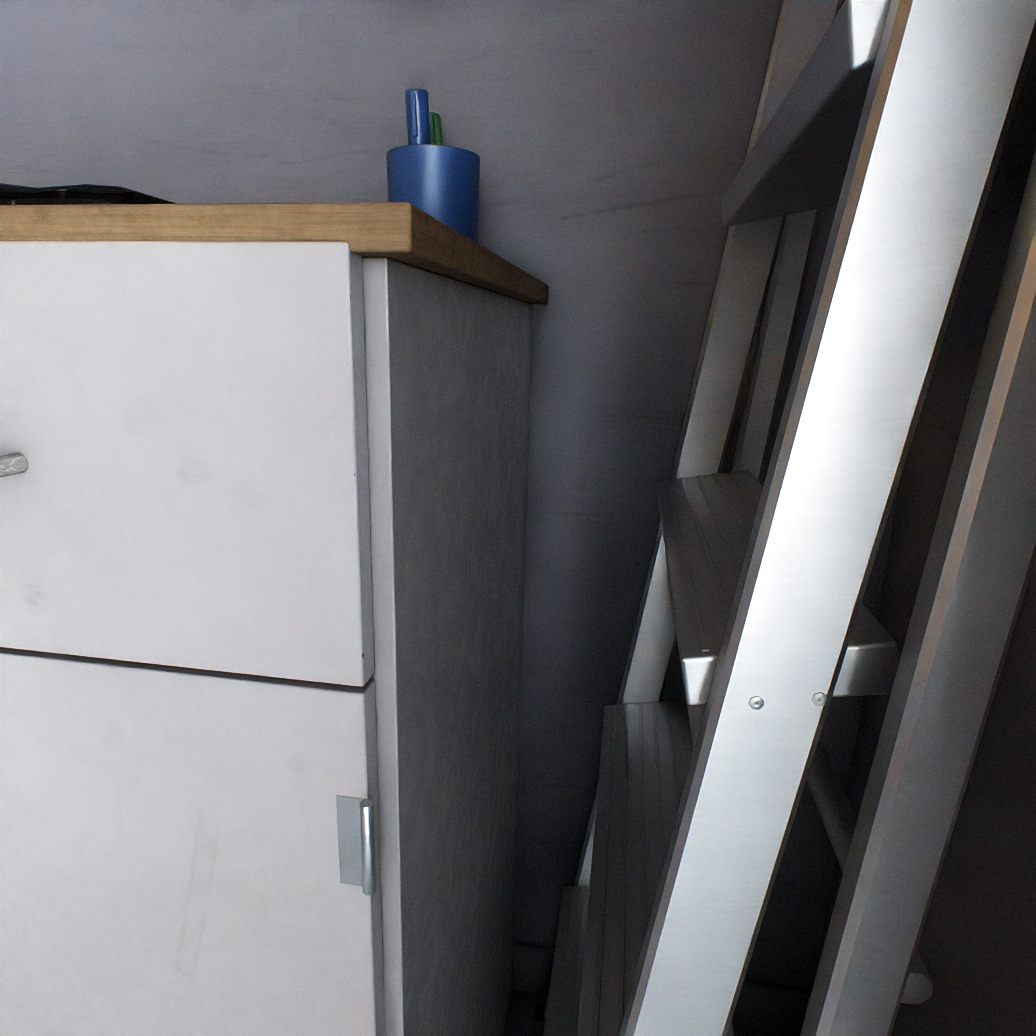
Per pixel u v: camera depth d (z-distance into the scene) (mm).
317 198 696
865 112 220
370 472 305
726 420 595
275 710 326
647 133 631
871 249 219
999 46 203
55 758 357
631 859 481
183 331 286
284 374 284
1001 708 469
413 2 637
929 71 207
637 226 652
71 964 393
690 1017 291
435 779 418
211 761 340
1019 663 452
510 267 467
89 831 365
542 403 708
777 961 825
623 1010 373
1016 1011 430
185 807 350
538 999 881
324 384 282
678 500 535
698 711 701
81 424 306
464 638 472
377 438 300
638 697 684
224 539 308
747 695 257
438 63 646
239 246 274
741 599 253
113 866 368
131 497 310
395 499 311
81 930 385
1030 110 327
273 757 333
